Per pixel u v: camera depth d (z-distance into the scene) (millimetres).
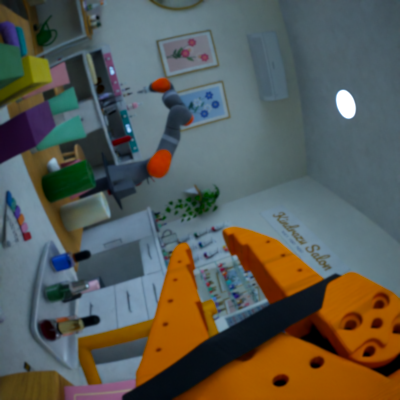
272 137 3463
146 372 61
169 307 86
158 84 2259
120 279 2693
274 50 2808
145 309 1818
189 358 55
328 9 1994
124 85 2794
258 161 3551
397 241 2265
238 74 3037
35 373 193
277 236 2888
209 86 3009
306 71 2949
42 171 627
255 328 57
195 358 54
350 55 2093
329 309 58
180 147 3231
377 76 1868
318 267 2359
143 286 2020
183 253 111
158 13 2536
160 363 65
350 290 62
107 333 1263
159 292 1936
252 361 51
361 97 2230
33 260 426
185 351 68
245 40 2881
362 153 2533
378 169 2350
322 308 59
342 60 2250
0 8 450
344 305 57
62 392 184
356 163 2687
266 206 3411
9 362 225
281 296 85
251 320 59
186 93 2983
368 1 1520
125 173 2097
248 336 55
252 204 3520
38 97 698
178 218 3595
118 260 2600
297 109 3388
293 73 3176
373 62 1827
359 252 2357
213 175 3475
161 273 2106
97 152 2972
